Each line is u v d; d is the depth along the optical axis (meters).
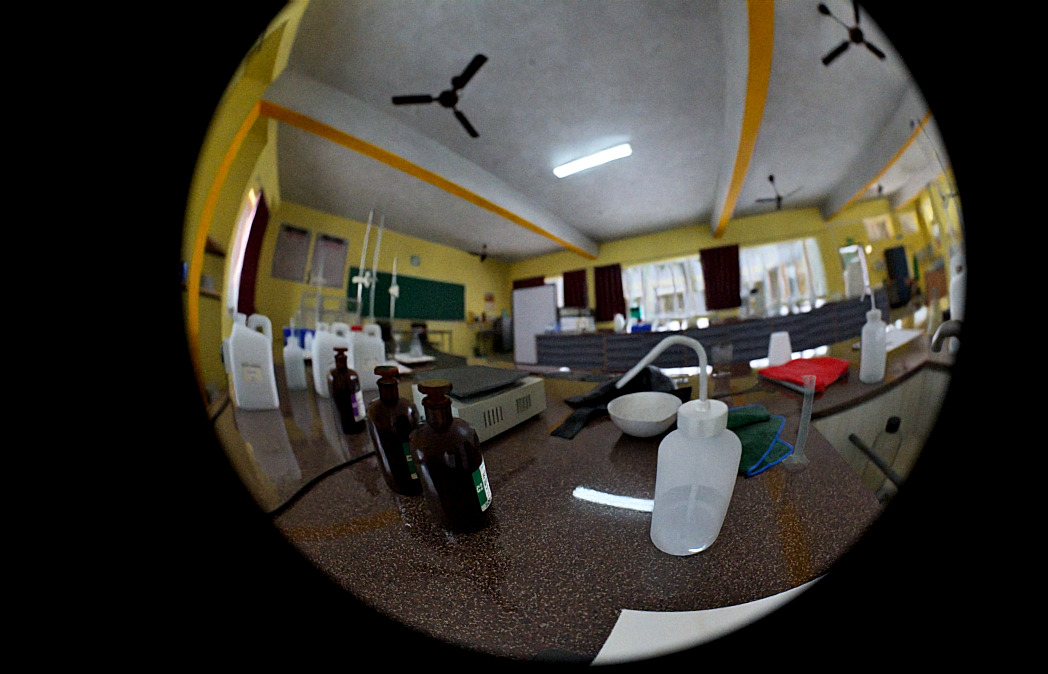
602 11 1.075
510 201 3.793
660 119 2.391
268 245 1.829
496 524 0.148
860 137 1.331
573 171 3.542
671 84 1.833
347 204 3.209
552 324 3.883
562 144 2.886
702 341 2.582
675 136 2.678
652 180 3.836
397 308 4.816
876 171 1.422
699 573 0.055
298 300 2.495
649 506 0.173
